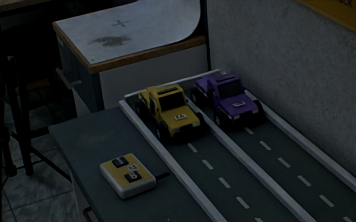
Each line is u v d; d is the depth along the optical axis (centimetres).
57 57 298.0
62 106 334.1
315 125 150.5
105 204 139.3
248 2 163.8
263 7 157.6
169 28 198.0
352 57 130.6
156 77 191.3
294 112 157.7
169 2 206.0
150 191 141.8
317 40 140.4
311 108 150.1
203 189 140.7
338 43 133.7
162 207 136.8
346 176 137.2
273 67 161.1
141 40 193.0
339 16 128.4
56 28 208.2
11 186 279.1
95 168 150.9
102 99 188.4
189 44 191.1
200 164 148.6
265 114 162.6
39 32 299.6
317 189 137.3
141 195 140.9
